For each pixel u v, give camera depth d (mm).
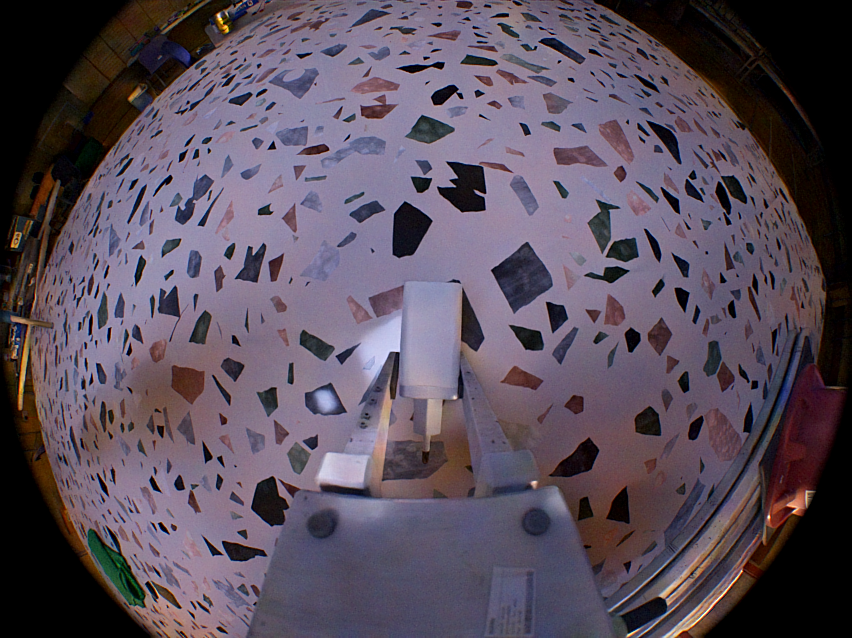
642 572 120
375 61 227
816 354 132
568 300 173
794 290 157
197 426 166
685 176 189
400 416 165
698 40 1782
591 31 246
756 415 139
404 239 185
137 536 137
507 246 181
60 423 166
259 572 140
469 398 101
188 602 119
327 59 235
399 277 180
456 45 229
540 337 169
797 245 168
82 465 153
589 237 180
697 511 129
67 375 181
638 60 232
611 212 183
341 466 64
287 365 173
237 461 161
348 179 196
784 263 165
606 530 139
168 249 198
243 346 176
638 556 128
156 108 269
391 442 162
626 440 153
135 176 231
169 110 257
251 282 185
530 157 194
